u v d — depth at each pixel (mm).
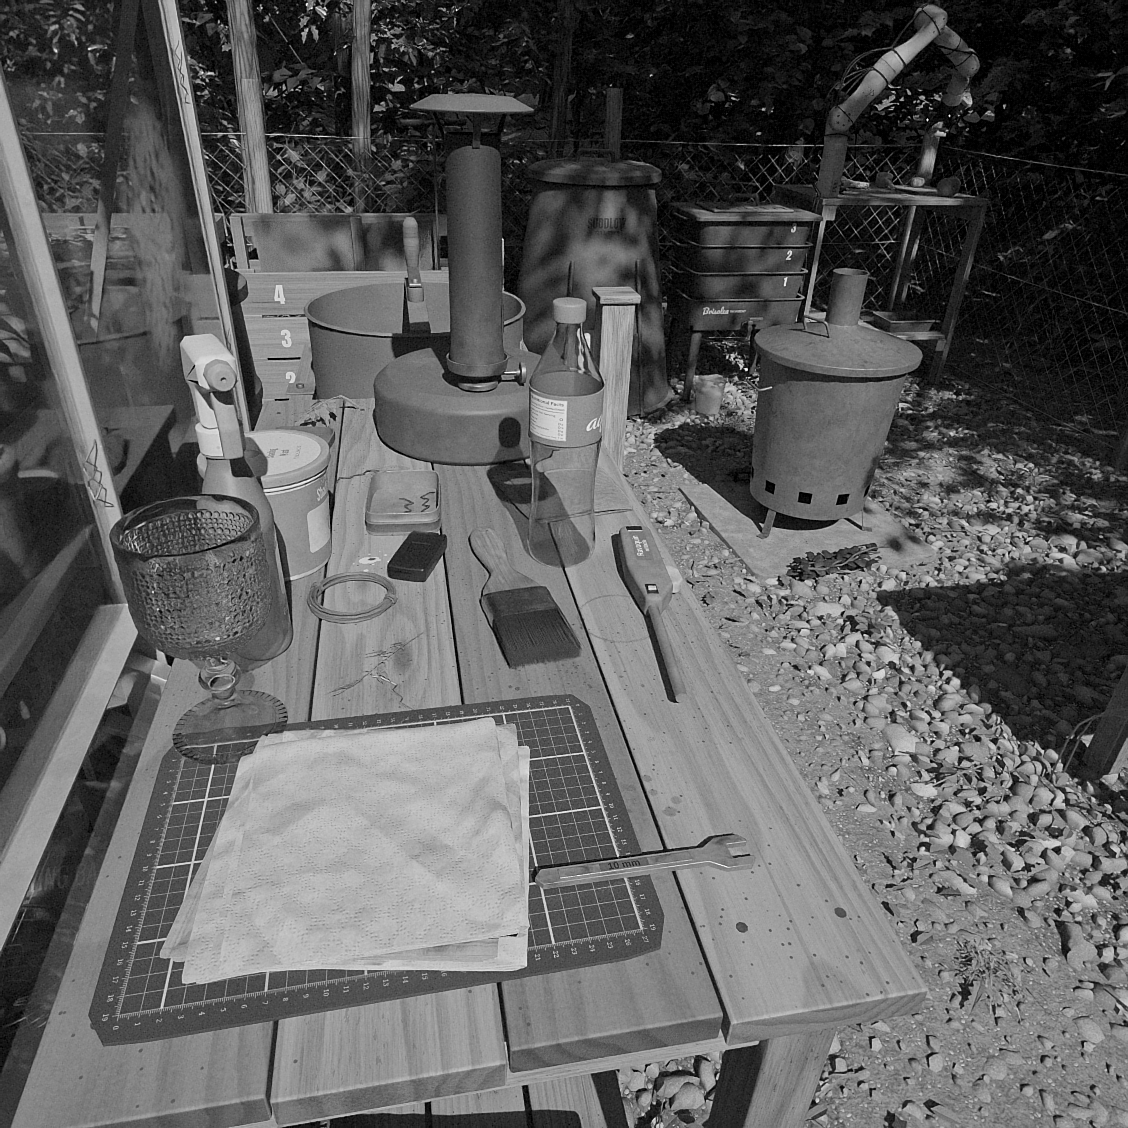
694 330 3464
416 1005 421
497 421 962
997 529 2633
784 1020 424
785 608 2238
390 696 627
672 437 3227
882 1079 1171
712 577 2333
